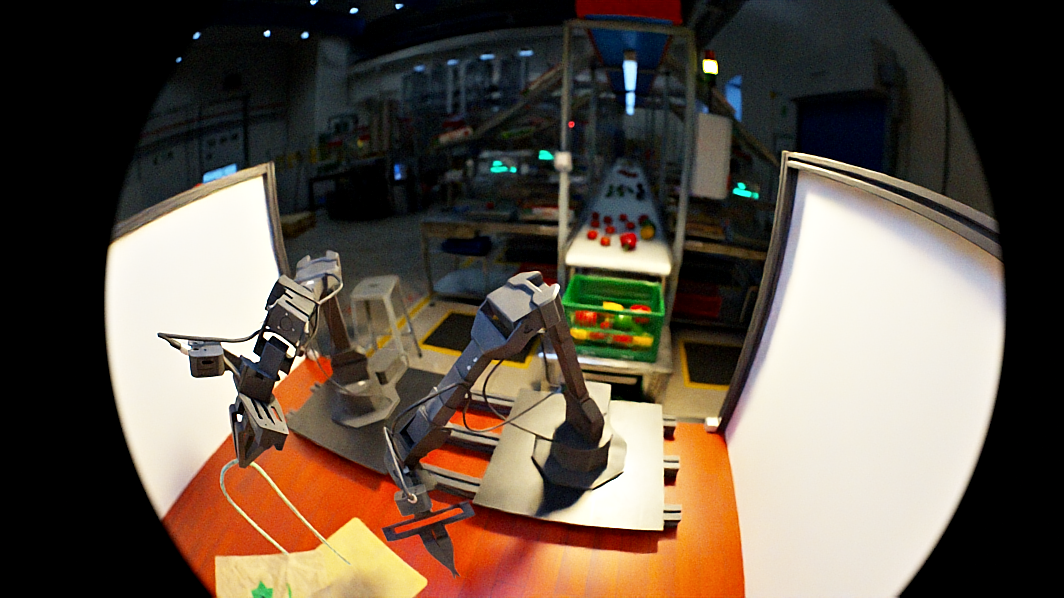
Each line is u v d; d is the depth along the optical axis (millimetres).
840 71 2229
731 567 480
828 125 3223
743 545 517
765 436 586
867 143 2400
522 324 451
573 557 546
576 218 2558
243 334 752
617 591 472
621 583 488
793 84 3520
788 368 547
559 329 531
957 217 133
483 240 3045
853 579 181
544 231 2626
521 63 10698
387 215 7145
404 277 3723
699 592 444
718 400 2068
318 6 8348
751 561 456
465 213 2714
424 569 490
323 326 2731
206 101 7464
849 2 1701
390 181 6326
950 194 1234
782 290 612
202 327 581
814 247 481
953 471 109
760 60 5271
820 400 413
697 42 10859
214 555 306
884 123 1928
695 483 696
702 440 816
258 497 515
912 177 1754
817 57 2625
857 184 306
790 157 508
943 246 170
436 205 7242
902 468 189
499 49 13100
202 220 543
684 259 4425
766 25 4448
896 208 251
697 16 8109
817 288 468
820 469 361
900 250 250
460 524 602
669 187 2781
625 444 754
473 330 503
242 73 8947
